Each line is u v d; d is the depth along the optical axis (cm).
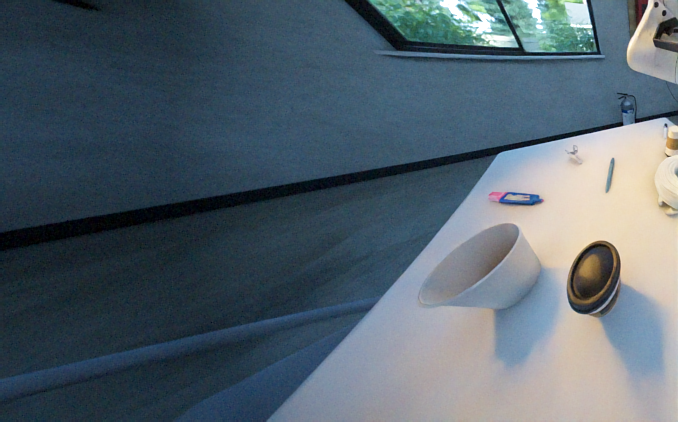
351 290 88.7
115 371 36.1
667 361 19.8
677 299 23.7
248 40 109.8
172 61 108.8
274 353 77.2
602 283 17.5
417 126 144.4
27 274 114.1
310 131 129.7
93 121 112.7
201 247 115.4
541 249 29.8
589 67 174.2
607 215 35.1
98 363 35.7
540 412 18.3
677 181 36.4
